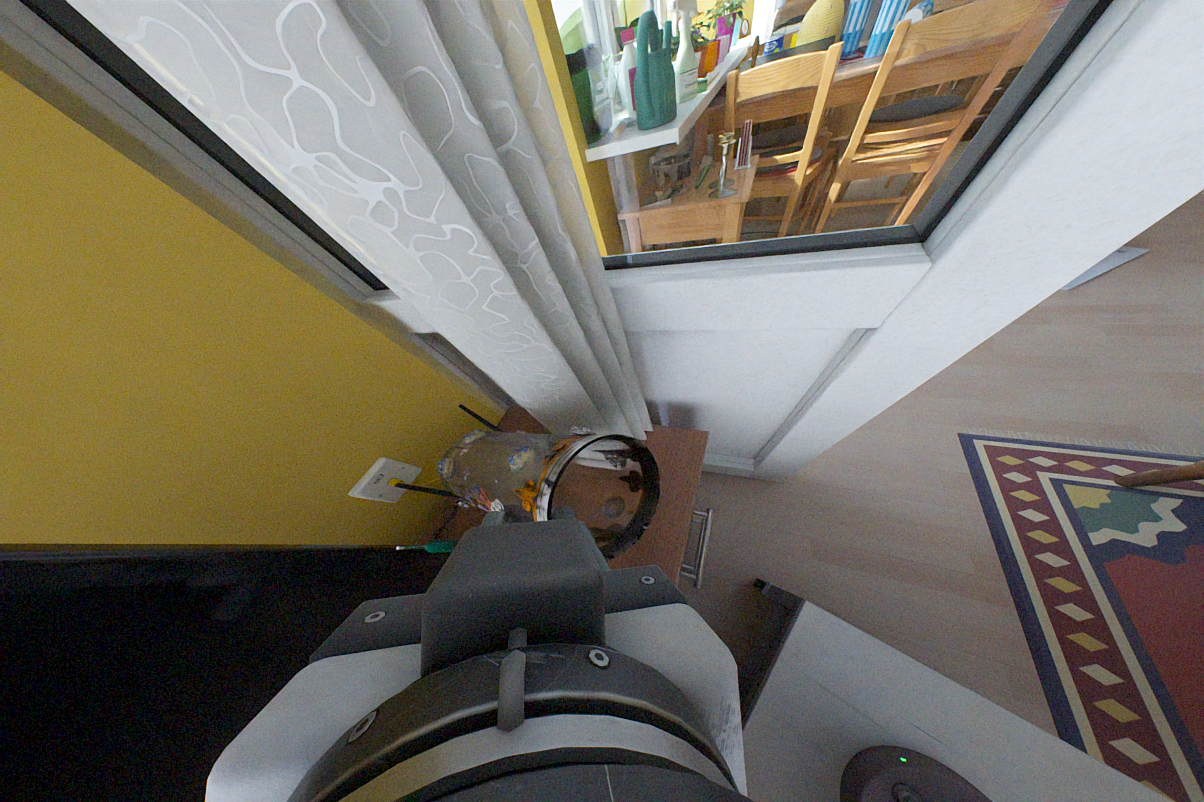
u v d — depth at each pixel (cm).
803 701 40.7
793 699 41.1
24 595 11.5
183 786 16.4
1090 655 55.1
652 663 5.4
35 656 11.9
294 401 36.2
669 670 5.3
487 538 7.3
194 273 27.9
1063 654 55.8
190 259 27.5
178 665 15.4
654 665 5.3
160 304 26.5
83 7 7.8
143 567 13.8
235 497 33.1
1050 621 58.7
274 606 18.7
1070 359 90.3
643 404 41.8
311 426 38.2
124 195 24.1
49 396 22.9
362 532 46.6
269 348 33.4
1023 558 65.2
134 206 24.6
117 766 14.2
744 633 68.5
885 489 80.1
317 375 37.8
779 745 38.8
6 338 21.1
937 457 82.0
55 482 23.7
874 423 91.9
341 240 13.6
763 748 39.0
